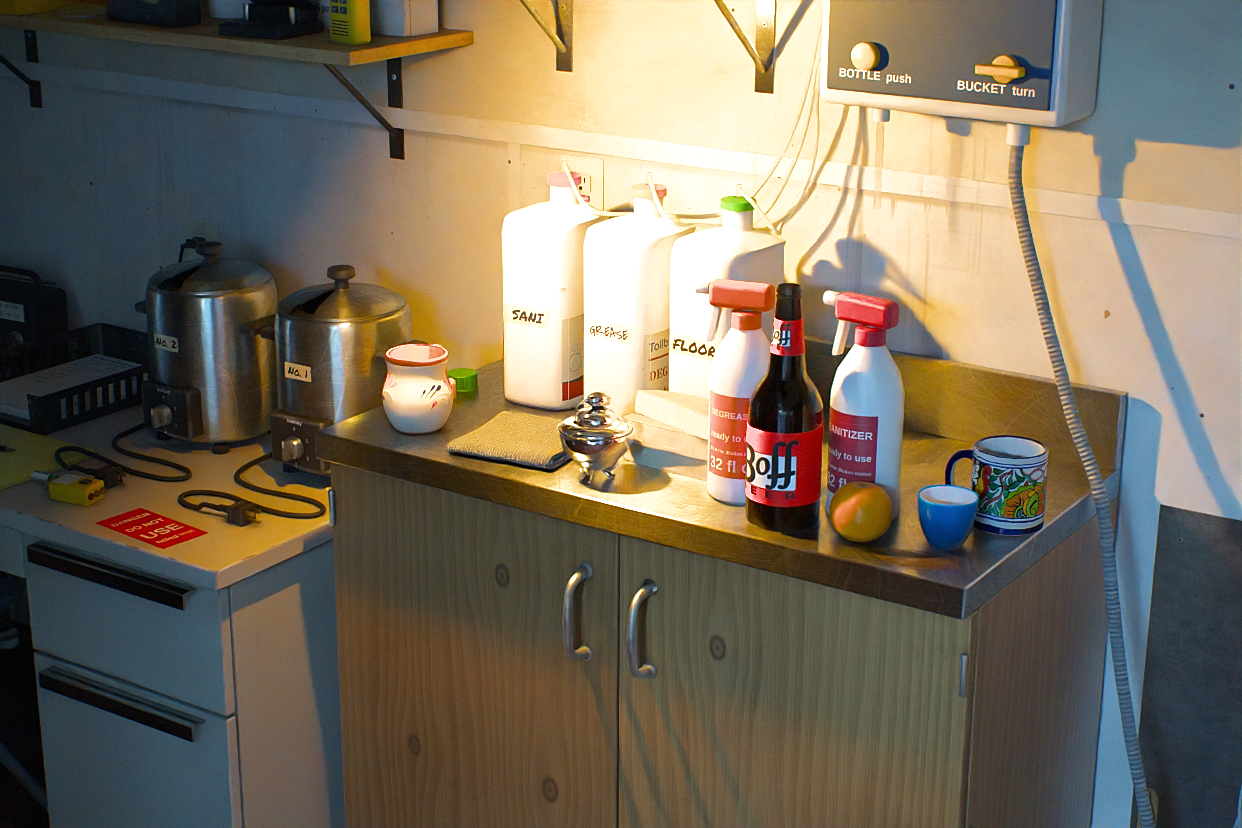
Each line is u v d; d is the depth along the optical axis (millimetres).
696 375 2541
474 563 2552
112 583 2693
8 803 3498
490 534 2524
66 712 2867
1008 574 2233
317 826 2875
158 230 3365
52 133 3450
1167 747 2571
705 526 2304
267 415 3040
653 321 2588
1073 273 2479
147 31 2880
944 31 2363
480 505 2520
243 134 3200
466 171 2968
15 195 3545
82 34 2955
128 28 2900
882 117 2476
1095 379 2498
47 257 3540
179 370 2973
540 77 2850
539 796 2593
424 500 2572
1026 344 2538
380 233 3093
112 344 3456
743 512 2344
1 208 3575
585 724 2517
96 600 2763
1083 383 2509
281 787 2792
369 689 2718
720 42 2672
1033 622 2329
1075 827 2602
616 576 2428
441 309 3064
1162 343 2438
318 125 3106
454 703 2635
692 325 2526
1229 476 2434
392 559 2631
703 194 2748
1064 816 2555
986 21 2331
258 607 2685
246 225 3248
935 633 2198
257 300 2975
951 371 2574
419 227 3046
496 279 2989
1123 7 2358
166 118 3287
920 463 2510
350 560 2675
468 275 3017
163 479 2894
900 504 2372
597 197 2843
